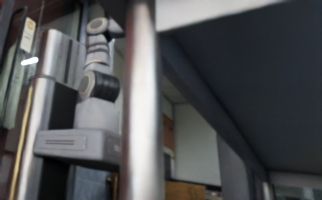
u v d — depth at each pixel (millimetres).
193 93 325
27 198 755
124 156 192
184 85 308
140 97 200
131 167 184
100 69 792
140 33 222
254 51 291
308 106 389
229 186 1064
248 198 917
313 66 294
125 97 211
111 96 731
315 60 283
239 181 951
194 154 4928
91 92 734
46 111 865
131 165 184
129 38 230
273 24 246
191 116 5219
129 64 219
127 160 188
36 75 915
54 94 900
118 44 3806
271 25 248
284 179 859
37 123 838
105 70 796
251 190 966
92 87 726
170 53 271
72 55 998
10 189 802
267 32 258
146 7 231
